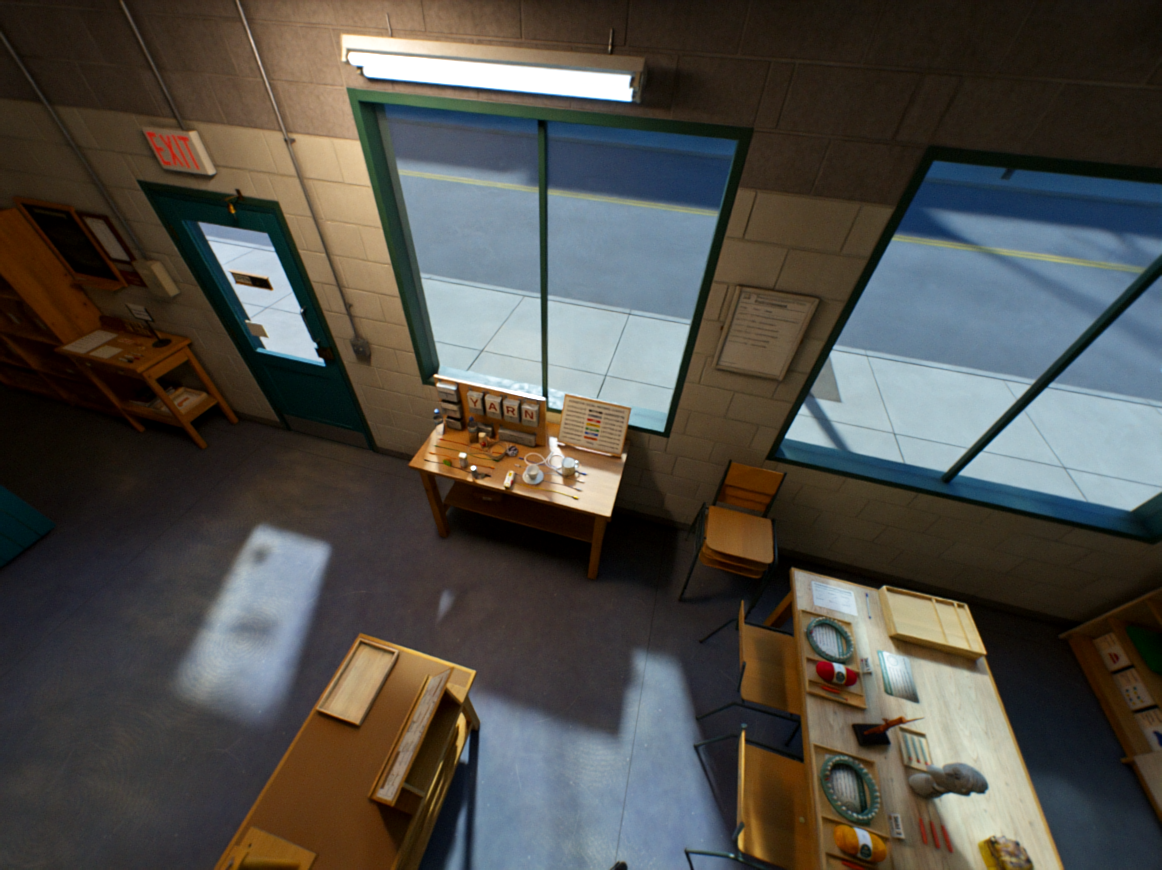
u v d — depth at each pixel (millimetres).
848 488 2736
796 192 1772
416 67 1704
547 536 3397
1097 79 1363
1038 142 1490
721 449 2802
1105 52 1323
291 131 2166
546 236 2290
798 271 1969
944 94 1474
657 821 2234
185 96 2193
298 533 3327
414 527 3406
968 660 2137
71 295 3430
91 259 3200
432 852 2120
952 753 1862
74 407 4196
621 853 2145
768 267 1992
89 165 2643
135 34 2028
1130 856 2212
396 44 1699
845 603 2318
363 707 1865
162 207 2709
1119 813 2333
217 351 3563
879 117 1555
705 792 2325
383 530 3376
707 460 2902
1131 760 2455
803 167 1711
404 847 1571
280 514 3440
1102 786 2413
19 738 2370
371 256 2535
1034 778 2426
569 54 1581
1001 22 1338
